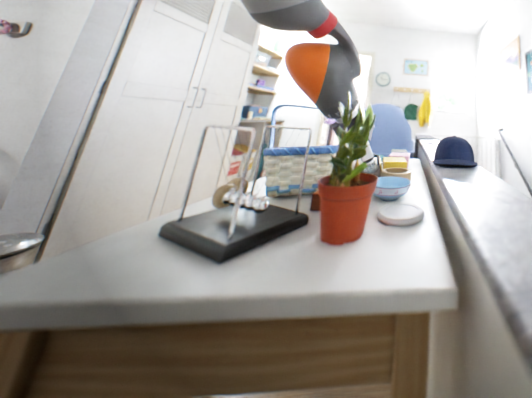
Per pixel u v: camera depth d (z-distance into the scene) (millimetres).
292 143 3510
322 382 269
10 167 1054
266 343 271
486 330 245
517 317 168
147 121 1547
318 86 513
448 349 405
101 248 318
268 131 3506
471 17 3654
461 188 491
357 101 592
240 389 259
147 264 290
